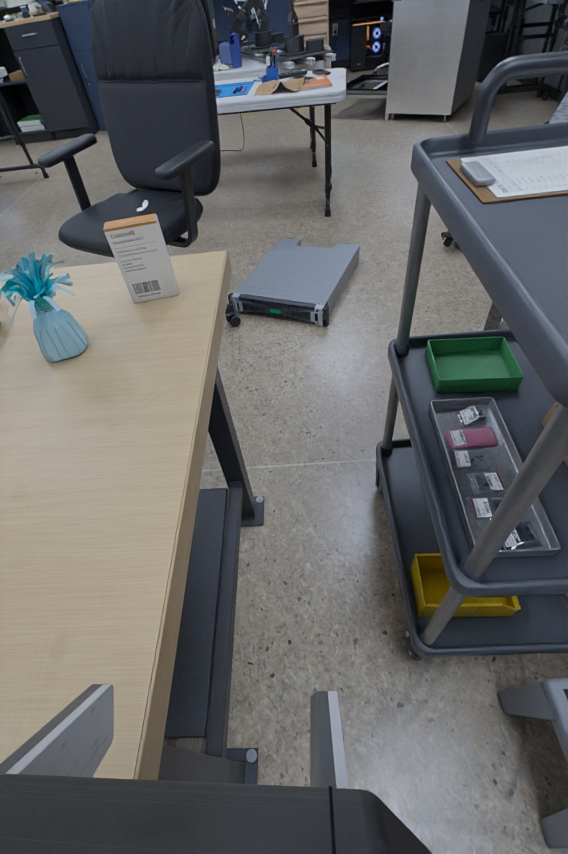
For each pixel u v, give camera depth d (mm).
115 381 501
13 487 409
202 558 925
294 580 1095
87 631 311
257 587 1092
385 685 920
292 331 1811
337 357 1668
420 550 955
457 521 621
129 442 433
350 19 5125
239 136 3926
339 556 1127
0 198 3400
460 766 819
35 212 3105
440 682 914
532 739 835
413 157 599
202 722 724
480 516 617
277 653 984
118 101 1500
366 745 854
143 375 503
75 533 368
